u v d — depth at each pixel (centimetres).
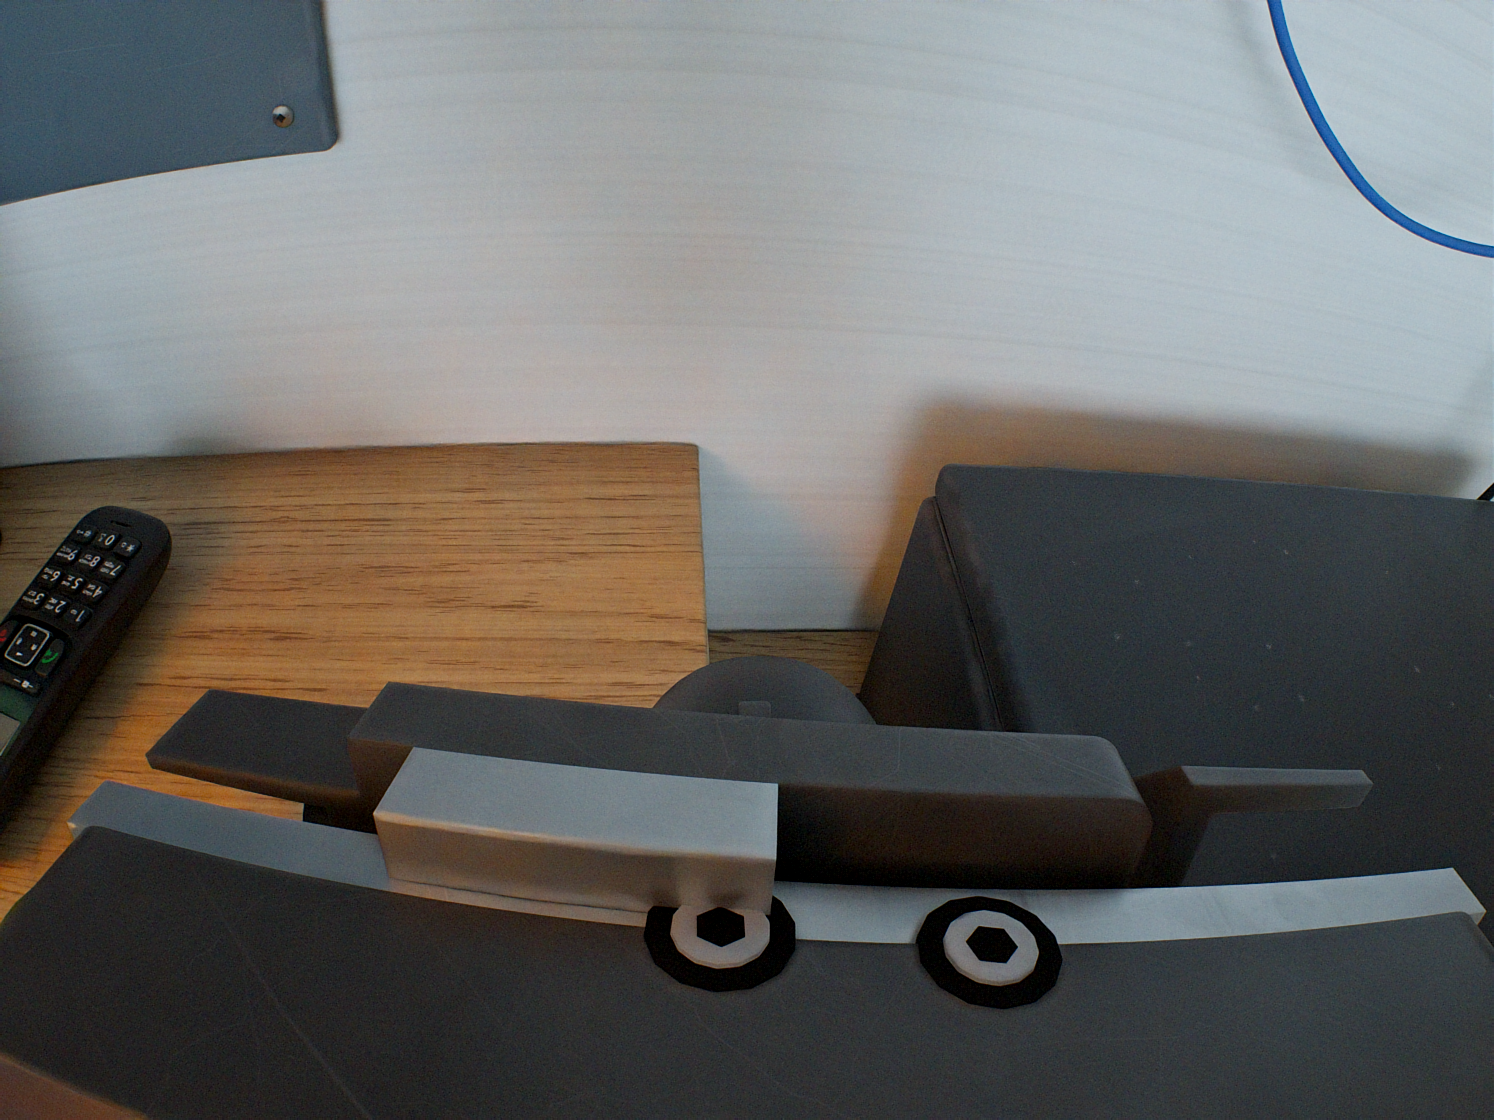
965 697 27.4
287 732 5.6
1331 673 25.8
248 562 29.0
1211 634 26.4
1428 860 21.2
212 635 26.7
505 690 26.9
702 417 34.9
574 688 27.3
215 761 5.2
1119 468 39.1
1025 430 36.9
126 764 23.0
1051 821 5.1
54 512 29.4
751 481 37.9
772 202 27.7
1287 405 36.5
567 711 5.4
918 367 33.8
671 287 30.0
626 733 5.3
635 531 32.1
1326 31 22.4
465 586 29.5
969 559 27.8
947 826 5.1
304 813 5.4
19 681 21.3
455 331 30.3
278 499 31.3
